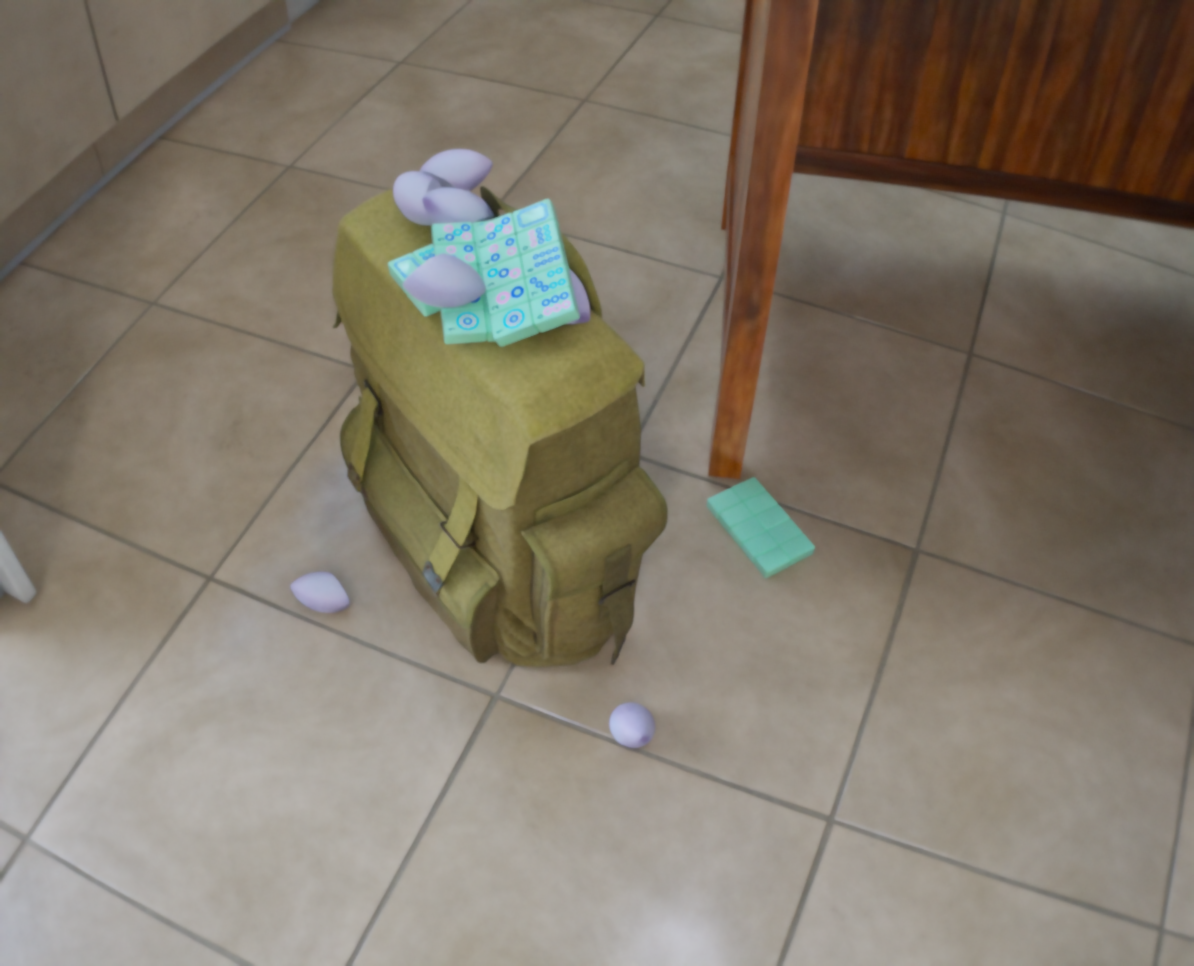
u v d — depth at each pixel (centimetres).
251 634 112.4
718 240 151.8
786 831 99.4
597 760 104.1
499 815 100.5
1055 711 106.6
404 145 166.4
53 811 99.4
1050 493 124.2
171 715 106.4
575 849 98.5
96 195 160.4
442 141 167.0
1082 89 129.2
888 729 105.8
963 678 109.2
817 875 96.7
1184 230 157.3
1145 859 96.2
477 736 105.6
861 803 101.0
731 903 95.2
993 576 117.1
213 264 149.1
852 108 137.4
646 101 174.4
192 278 147.3
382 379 97.3
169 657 110.5
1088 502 123.4
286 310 142.9
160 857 97.1
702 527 121.1
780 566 116.5
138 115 163.8
